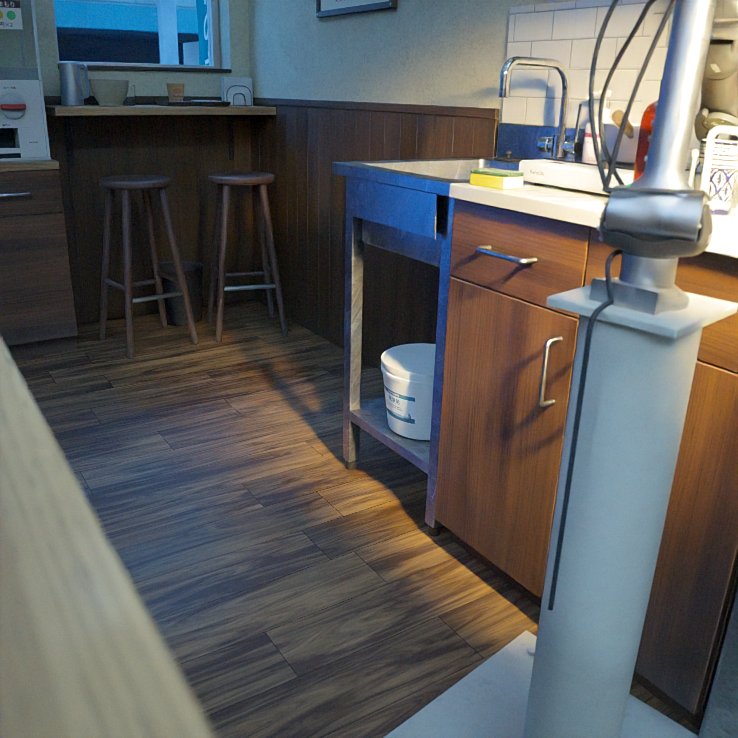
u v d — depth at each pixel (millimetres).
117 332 3406
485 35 2203
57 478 351
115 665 238
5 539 302
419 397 1915
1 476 351
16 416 415
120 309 3588
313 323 3447
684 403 903
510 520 1586
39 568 285
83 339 3301
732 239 1036
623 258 890
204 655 1480
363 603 1647
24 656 240
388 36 2604
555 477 1446
